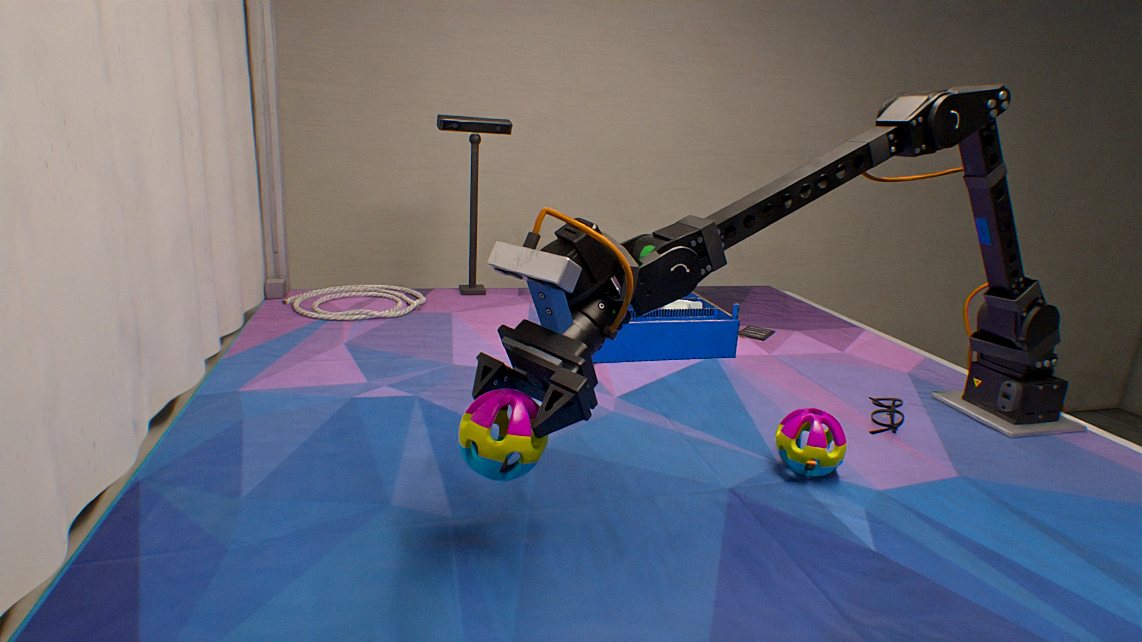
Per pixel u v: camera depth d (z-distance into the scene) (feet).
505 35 6.156
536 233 1.886
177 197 2.818
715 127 7.039
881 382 3.633
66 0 1.898
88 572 1.782
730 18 6.763
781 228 7.626
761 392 3.369
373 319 4.148
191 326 2.963
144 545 1.902
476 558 1.936
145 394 2.571
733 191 7.310
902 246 8.223
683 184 7.107
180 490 2.182
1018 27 7.853
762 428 2.945
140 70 2.515
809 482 2.502
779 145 7.327
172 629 1.607
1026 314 2.996
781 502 2.349
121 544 1.901
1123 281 9.591
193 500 2.131
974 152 2.693
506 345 2.020
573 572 1.903
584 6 6.298
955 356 9.004
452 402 2.999
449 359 3.539
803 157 7.459
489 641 1.630
